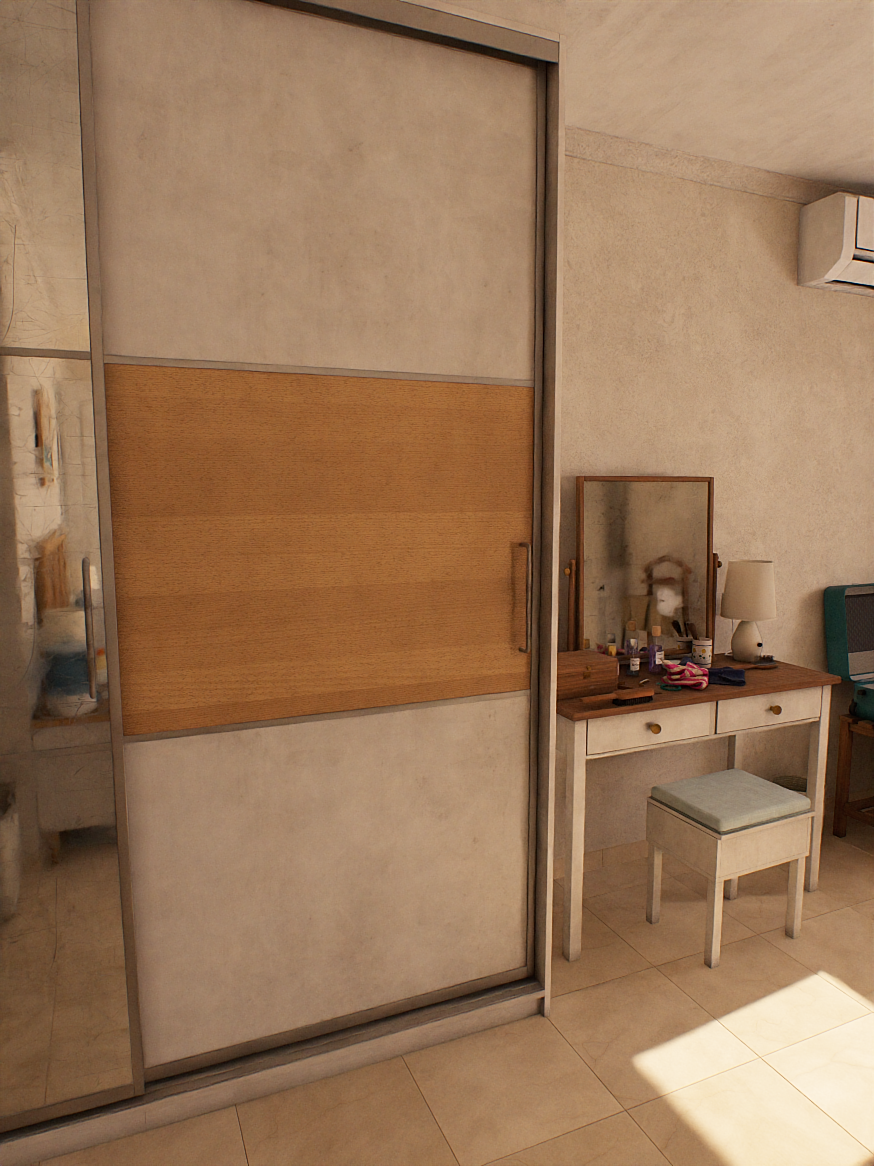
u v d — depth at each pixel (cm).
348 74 159.4
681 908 252.2
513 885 198.0
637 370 262.8
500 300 178.6
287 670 168.4
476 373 178.3
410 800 183.7
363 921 182.3
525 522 187.7
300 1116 167.6
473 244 174.5
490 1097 173.0
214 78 149.4
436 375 174.2
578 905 222.6
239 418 158.5
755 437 286.8
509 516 185.8
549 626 188.0
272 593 165.2
